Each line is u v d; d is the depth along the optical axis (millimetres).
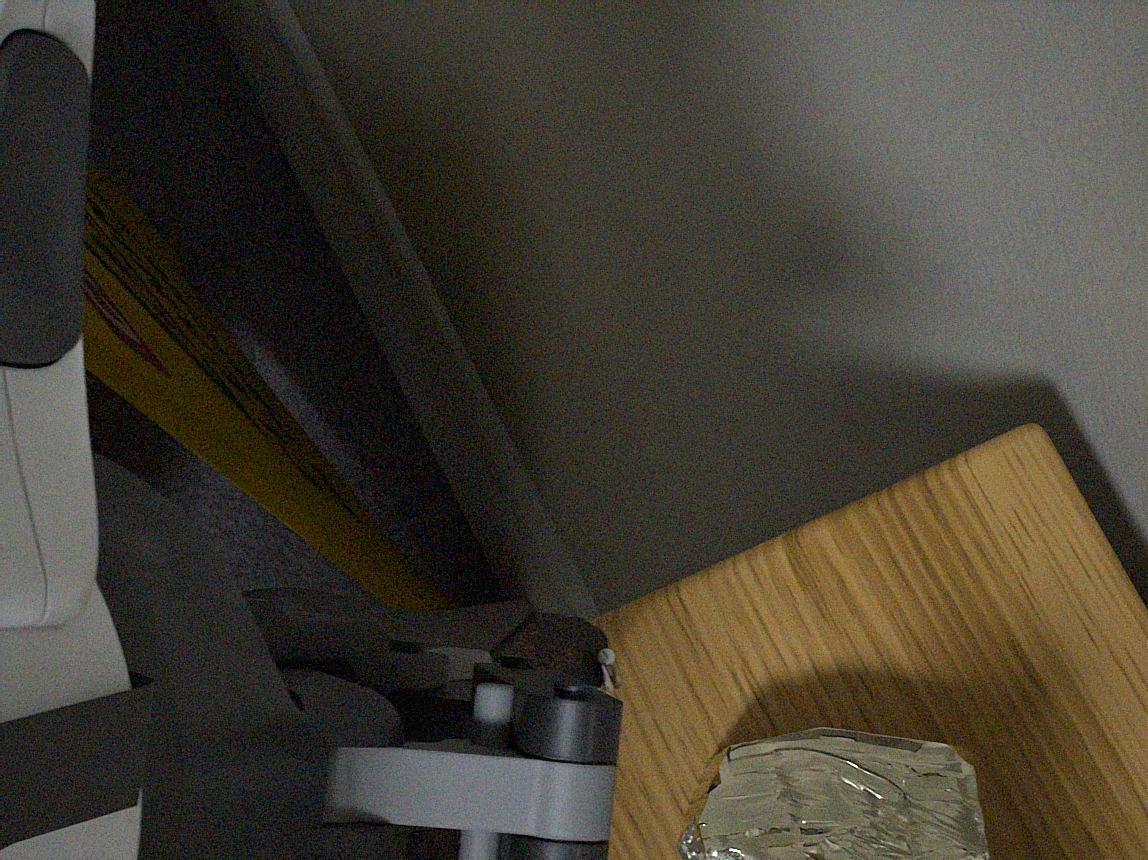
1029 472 624
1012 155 637
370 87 1309
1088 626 613
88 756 285
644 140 914
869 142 720
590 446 1187
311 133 1424
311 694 364
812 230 792
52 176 293
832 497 884
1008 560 617
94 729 285
